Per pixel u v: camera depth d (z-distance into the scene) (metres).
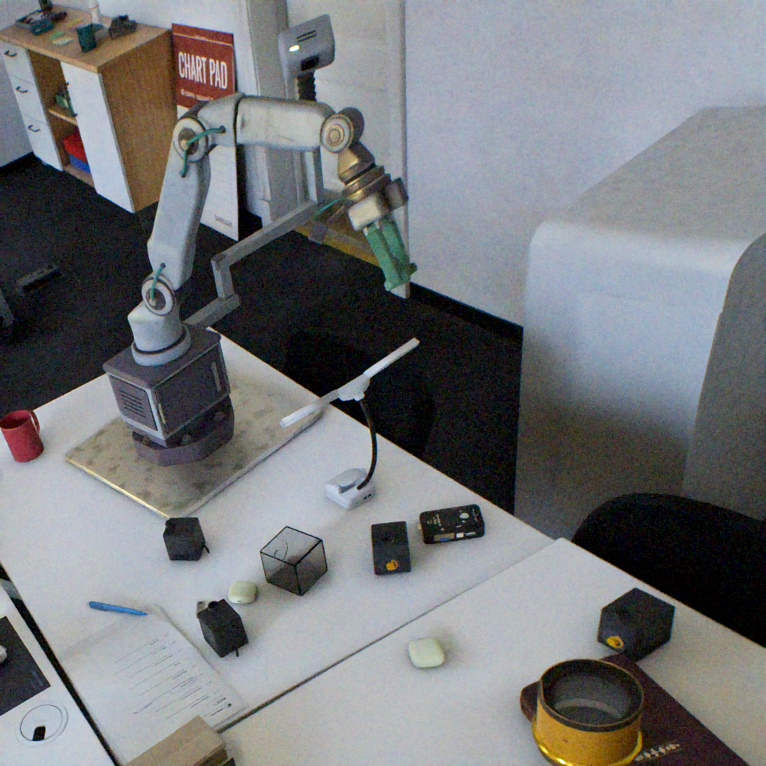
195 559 1.656
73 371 3.901
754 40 2.048
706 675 1.183
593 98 2.430
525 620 1.319
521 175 2.746
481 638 1.317
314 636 1.444
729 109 1.933
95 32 4.544
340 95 3.617
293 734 1.288
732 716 1.136
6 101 5.922
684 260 1.658
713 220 1.675
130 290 4.313
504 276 2.994
